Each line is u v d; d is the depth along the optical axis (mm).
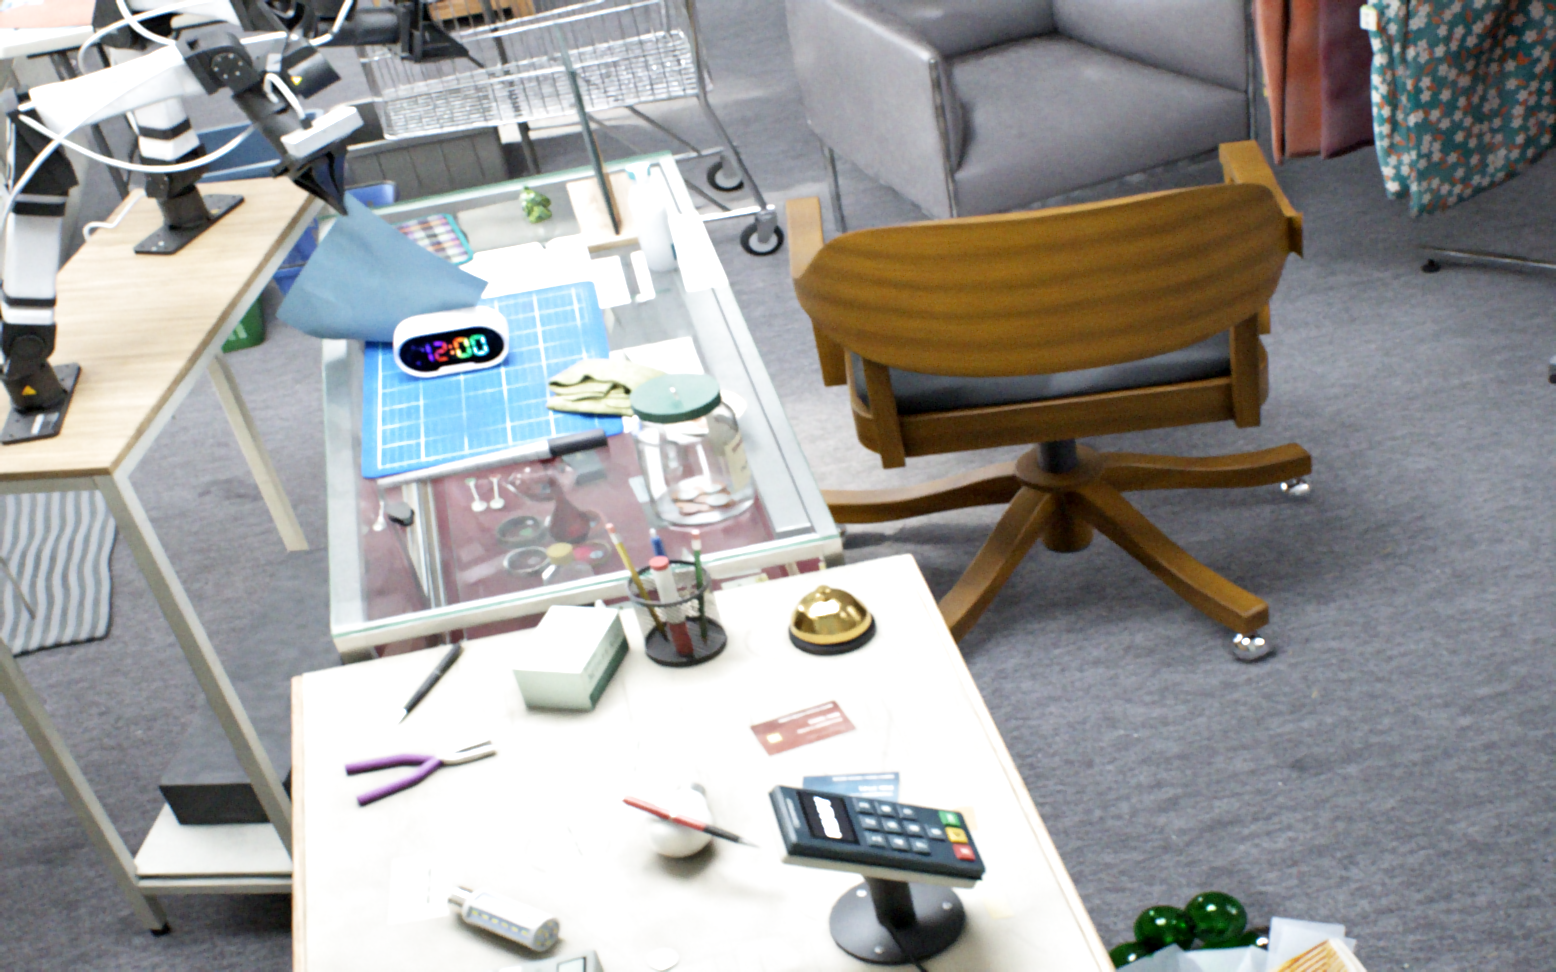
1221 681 3247
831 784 1889
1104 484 3405
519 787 1952
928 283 2786
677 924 1765
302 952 1802
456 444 2450
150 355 2707
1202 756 3105
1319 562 3475
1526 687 3131
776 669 2050
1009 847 1786
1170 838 2966
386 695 2108
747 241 4751
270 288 5042
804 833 1609
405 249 2532
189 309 2812
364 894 1855
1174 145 4221
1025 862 1767
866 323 2880
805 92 4582
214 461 4337
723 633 2110
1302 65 3667
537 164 5259
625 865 1838
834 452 4005
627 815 1895
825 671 2036
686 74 4928
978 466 3886
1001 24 4485
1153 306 2798
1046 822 3032
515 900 1820
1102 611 3447
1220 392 3029
